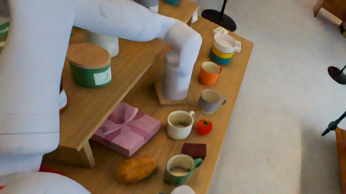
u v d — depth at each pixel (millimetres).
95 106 562
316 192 1908
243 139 1823
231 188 1533
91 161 608
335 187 2061
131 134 678
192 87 980
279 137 2050
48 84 309
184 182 711
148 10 527
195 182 757
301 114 2420
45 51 302
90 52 543
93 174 624
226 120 975
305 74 2960
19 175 295
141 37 520
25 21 282
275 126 2104
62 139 488
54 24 310
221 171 1565
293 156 2006
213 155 848
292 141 2109
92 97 570
